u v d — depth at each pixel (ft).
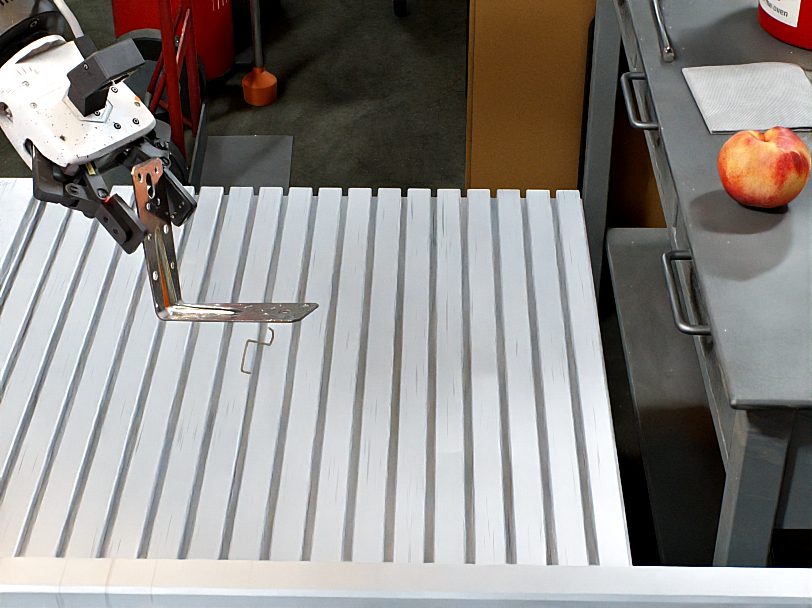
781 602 1.530
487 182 9.574
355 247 5.758
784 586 1.543
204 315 3.961
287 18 13.632
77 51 4.022
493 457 4.770
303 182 11.279
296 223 5.899
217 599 1.545
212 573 1.560
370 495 4.628
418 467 4.732
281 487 4.659
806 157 5.196
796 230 5.205
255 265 5.660
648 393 8.168
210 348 5.240
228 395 5.028
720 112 5.864
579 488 4.651
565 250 5.737
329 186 11.230
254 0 11.849
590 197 9.254
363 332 5.380
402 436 4.854
